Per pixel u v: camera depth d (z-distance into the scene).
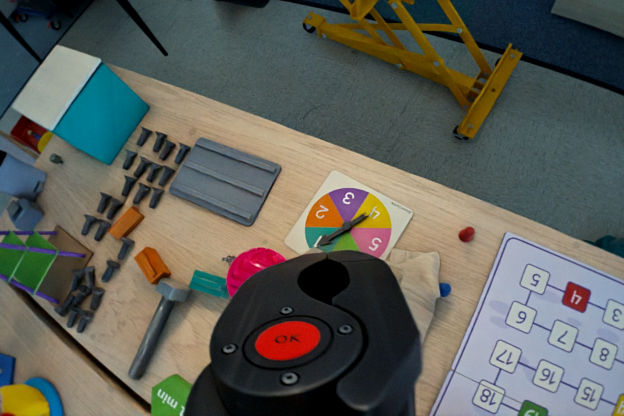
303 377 0.079
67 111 0.434
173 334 0.421
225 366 0.086
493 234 0.391
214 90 1.728
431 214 0.413
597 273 0.352
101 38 2.087
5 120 2.028
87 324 0.447
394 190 0.432
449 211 0.410
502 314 0.359
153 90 0.571
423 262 0.384
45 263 0.439
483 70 1.391
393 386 0.074
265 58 1.738
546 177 1.275
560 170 1.273
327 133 1.519
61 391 0.421
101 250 0.483
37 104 0.443
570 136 1.309
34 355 0.446
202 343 0.411
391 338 0.089
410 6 1.685
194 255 0.452
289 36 1.760
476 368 0.346
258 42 1.786
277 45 1.753
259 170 0.471
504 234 0.389
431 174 1.366
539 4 1.554
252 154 0.489
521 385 0.331
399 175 0.437
